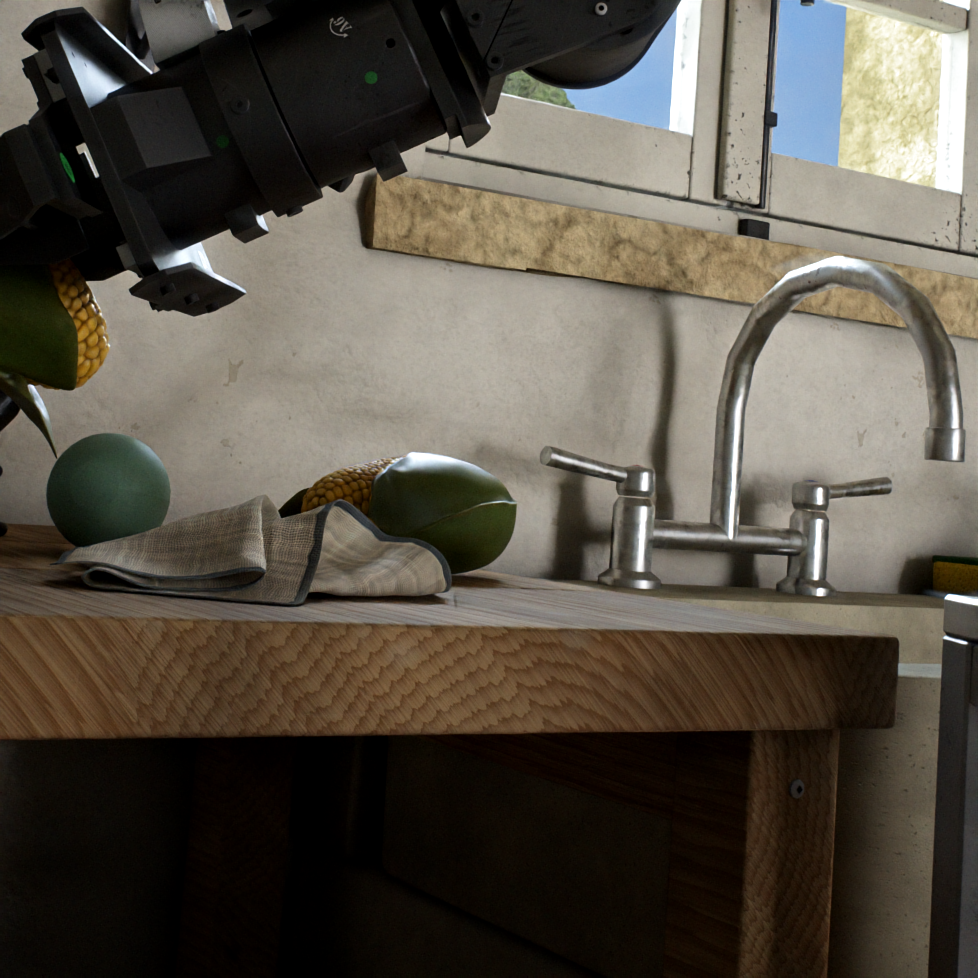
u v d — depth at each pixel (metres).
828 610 1.299
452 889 1.032
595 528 1.380
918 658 1.345
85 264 0.609
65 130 0.548
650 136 1.580
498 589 0.837
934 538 1.575
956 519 1.596
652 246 1.413
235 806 1.117
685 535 1.342
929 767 0.777
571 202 1.526
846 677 0.716
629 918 0.893
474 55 0.560
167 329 1.190
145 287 0.526
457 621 0.635
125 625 0.553
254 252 1.240
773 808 0.719
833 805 0.737
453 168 1.463
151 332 1.184
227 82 0.553
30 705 0.535
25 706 0.534
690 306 1.451
